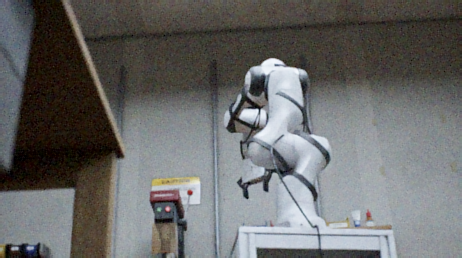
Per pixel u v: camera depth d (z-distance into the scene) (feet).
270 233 5.343
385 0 11.556
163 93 11.470
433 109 11.019
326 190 10.348
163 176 10.626
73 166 4.056
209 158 10.754
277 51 11.817
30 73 3.400
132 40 12.122
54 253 10.028
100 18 11.720
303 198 6.073
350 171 10.498
